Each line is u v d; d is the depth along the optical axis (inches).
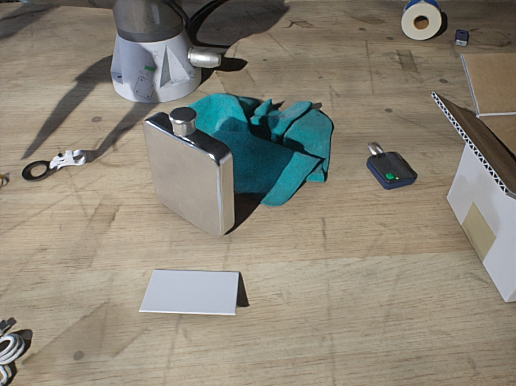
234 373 13.44
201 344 14.11
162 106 24.08
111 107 23.91
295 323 14.74
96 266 16.23
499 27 33.25
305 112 22.87
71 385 13.01
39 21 32.07
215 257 16.68
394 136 22.56
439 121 23.67
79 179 19.66
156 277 15.73
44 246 16.84
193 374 13.38
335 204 18.89
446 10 35.39
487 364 13.78
